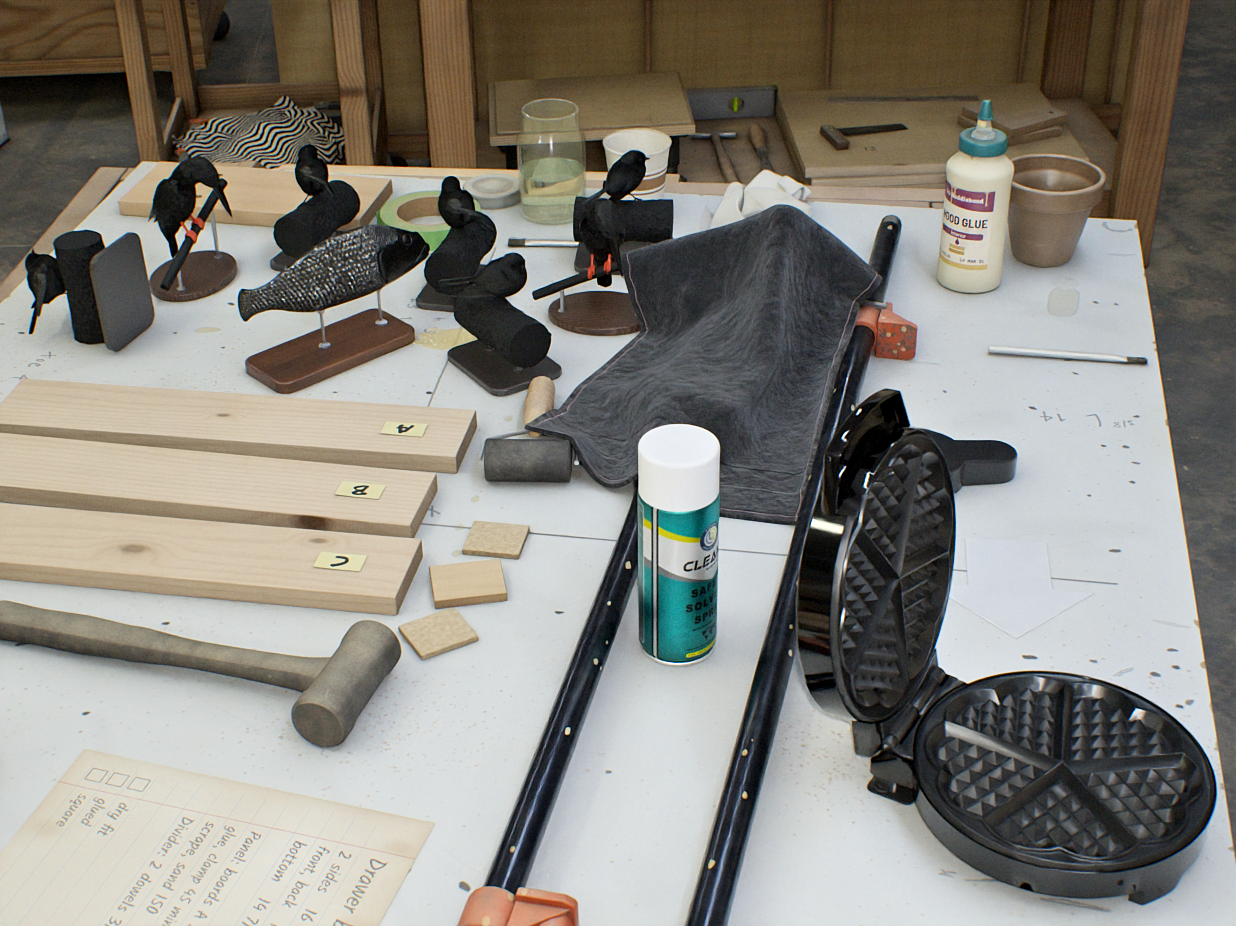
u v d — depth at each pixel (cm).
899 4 398.5
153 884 122.8
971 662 141.9
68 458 165.5
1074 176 201.3
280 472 163.0
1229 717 248.6
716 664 142.1
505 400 177.1
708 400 167.1
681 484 132.7
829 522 117.8
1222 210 387.9
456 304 182.3
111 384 180.8
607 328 187.5
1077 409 174.3
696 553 136.2
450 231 195.5
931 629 132.3
